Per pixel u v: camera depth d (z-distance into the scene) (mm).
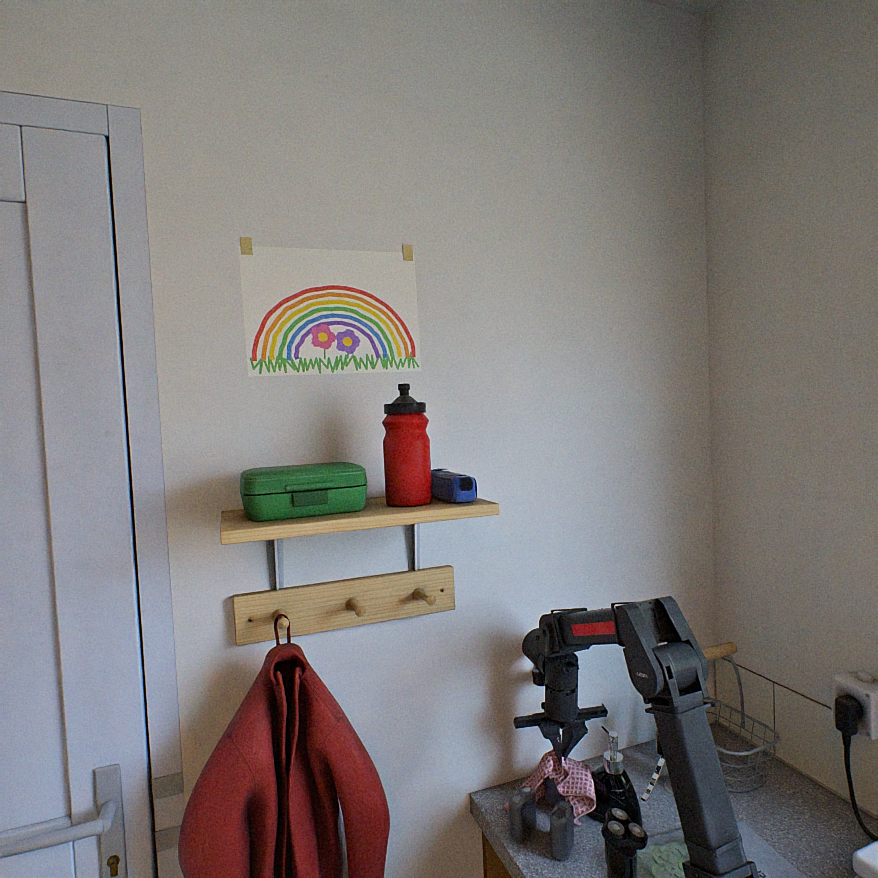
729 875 676
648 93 1204
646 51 1199
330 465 875
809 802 1031
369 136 1002
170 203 896
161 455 901
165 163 892
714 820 697
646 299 1215
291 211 960
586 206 1158
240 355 937
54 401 841
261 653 961
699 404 1272
